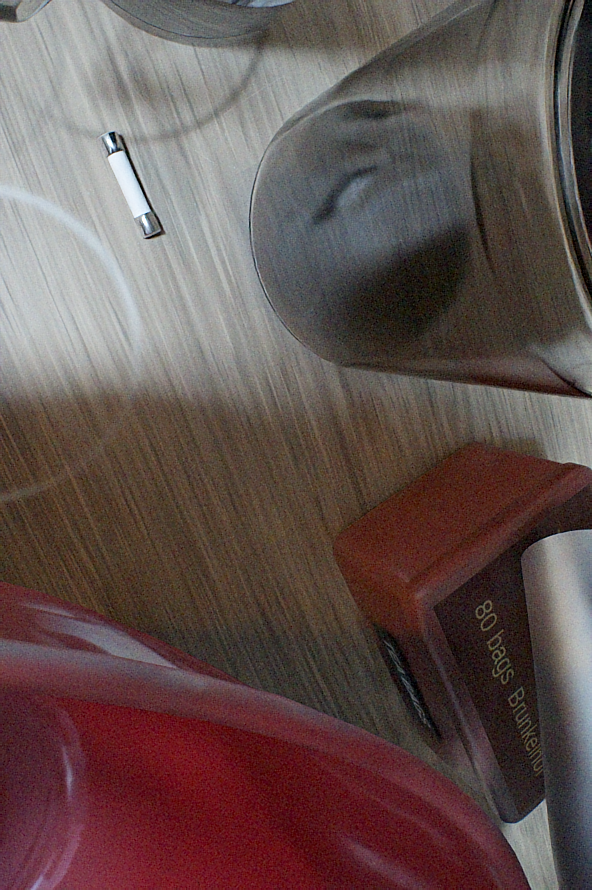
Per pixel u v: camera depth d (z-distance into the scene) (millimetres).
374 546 221
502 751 213
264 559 231
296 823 156
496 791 217
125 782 203
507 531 197
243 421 219
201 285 205
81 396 195
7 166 176
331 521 241
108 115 185
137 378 201
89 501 201
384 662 263
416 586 190
